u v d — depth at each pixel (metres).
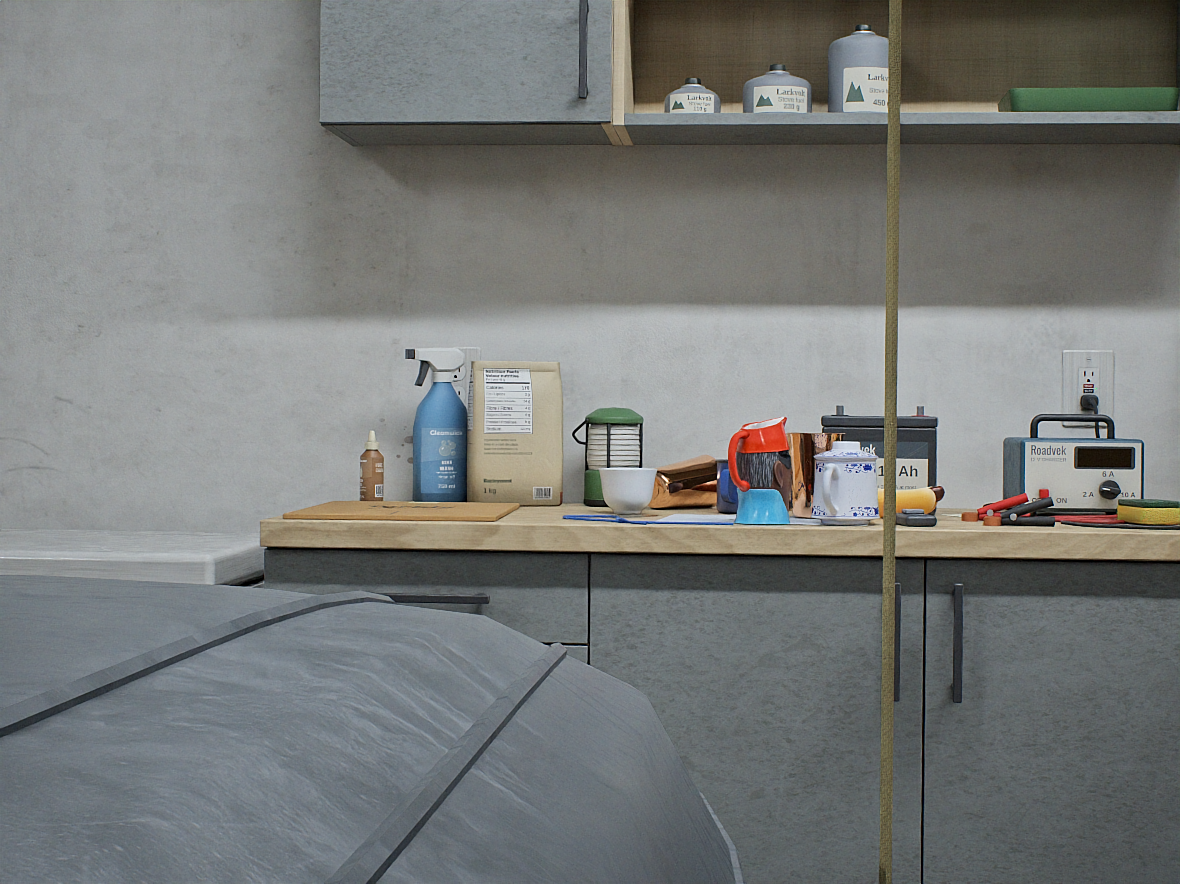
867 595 2.763
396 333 3.424
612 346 3.393
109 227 3.466
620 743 0.871
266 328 3.444
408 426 3.424
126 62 3.460
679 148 3.379
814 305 3.363
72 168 3.470
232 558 2.942
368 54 3.148
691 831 0.940
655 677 2.789
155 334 3.461
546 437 3.271
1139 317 3.317
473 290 3.412
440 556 2.813
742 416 3.375
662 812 0.858
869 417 3.116
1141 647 2.732
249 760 0.552
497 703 0.785
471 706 0.771
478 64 3.133
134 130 3.460
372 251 3.426
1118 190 3.318
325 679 0.701
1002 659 2.748
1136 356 3.318
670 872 0.792
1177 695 2.728
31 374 3.480
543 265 3.401
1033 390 3.333
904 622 2.759
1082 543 2.715
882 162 3.350
